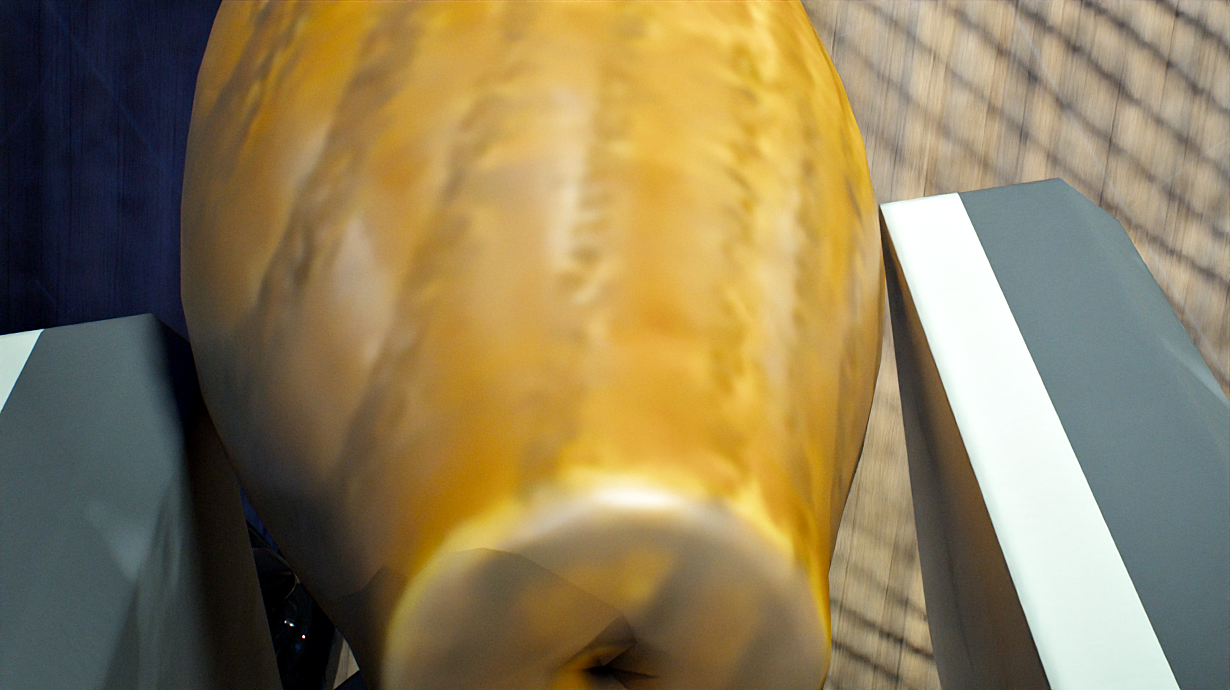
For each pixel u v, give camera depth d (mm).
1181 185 260
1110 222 106
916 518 113
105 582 87
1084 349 91
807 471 84
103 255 245
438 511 78
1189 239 262
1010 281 98
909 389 106
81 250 244
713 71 94
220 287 94
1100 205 259
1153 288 100
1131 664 71
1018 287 97
